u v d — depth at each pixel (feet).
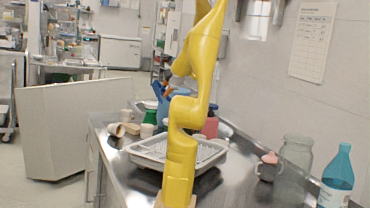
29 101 9.966
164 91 5.347
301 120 4.891
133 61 32.456
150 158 4.369
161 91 5.390
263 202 4.133
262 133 5.725
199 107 3.451
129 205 3.733
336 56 4.348
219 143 5.242
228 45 6.835
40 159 10.068
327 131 4.449
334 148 4.336
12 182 10.095
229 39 6.806
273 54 5.518
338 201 3.592
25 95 10.011
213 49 3.569
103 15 33.131
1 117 12.754
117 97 12.168
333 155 4.348
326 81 4.487
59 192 9.844
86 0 32.347
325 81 4.503
